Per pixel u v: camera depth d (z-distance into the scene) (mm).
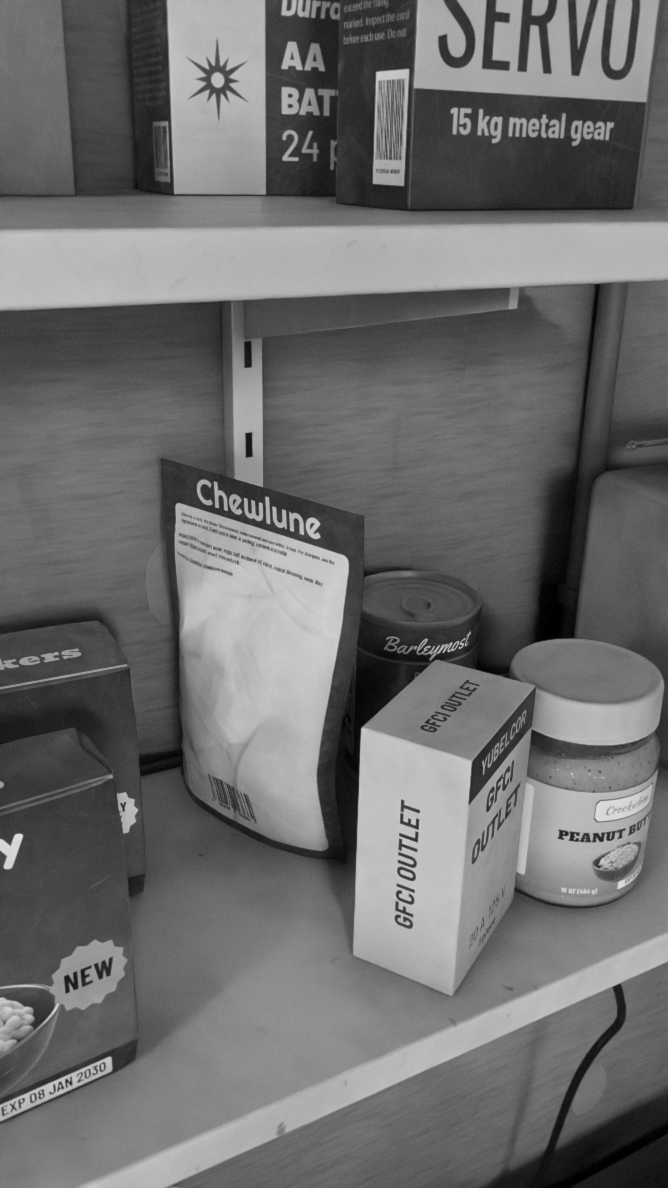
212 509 527
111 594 589
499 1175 1003
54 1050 391
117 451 561
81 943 381
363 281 295
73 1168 374
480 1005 450
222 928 491
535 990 459
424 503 674
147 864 533
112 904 382
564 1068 992
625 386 723
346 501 644
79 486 558
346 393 617
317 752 512
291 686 501
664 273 348
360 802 442
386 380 627
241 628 517
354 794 596
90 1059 402
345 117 386
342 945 482
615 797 480
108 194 438
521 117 375
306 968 468
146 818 570
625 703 467
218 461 592
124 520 577
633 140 405
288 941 484
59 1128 389
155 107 444
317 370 602
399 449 650
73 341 529
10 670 459
